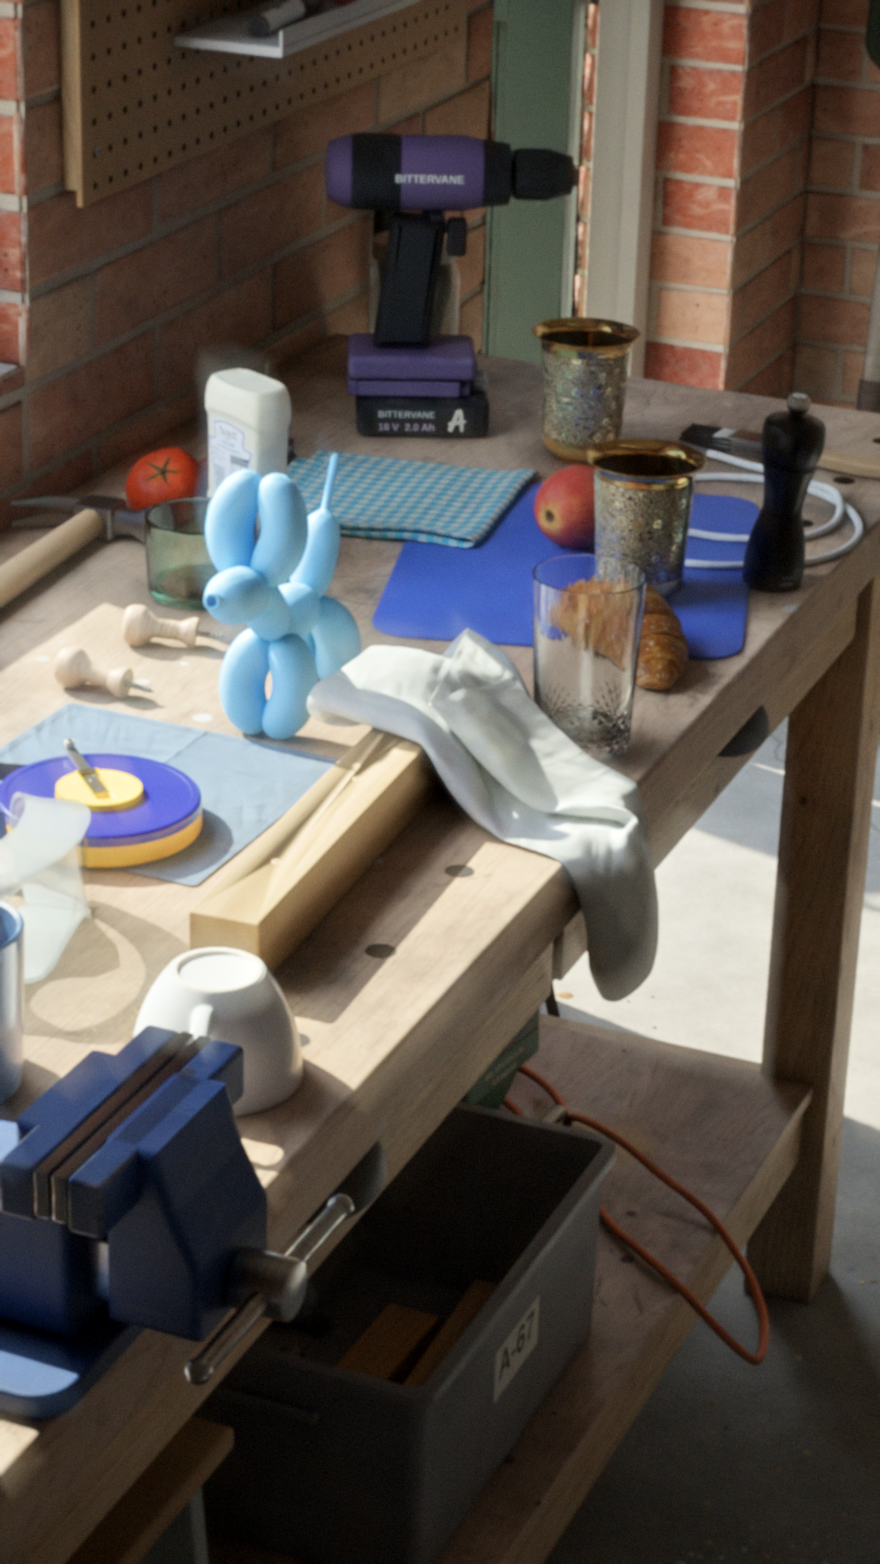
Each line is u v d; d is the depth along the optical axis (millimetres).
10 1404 1437
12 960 1664
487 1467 2426
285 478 2065
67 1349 1466
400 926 1900
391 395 2731
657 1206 2813
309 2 2656
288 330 2959
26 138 2442
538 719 2111
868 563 2579
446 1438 2315
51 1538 1595
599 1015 3650
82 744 2130
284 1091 1704
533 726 2103
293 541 2060
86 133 2476
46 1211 1403
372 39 2944
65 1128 1431
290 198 2903
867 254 4477
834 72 4398
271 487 2059
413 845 2003
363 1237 2692
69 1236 1450
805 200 4491
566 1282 2527
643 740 2164
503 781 2047
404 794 2010
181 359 2757
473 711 2051
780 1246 3103
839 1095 3062
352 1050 1760
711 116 4146
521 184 2677
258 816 2034
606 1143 2559
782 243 4415
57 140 2486
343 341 3015
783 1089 3009
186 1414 1728
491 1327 2330
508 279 4250
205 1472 2114
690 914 3893
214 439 2427
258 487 2069
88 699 2205
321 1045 1764
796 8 4270
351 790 1971
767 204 4314
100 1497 1642
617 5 4094
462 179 2662
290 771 2100
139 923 1894
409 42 3025
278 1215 1647
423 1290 2674
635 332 2680
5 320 2500
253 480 2067
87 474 2637
